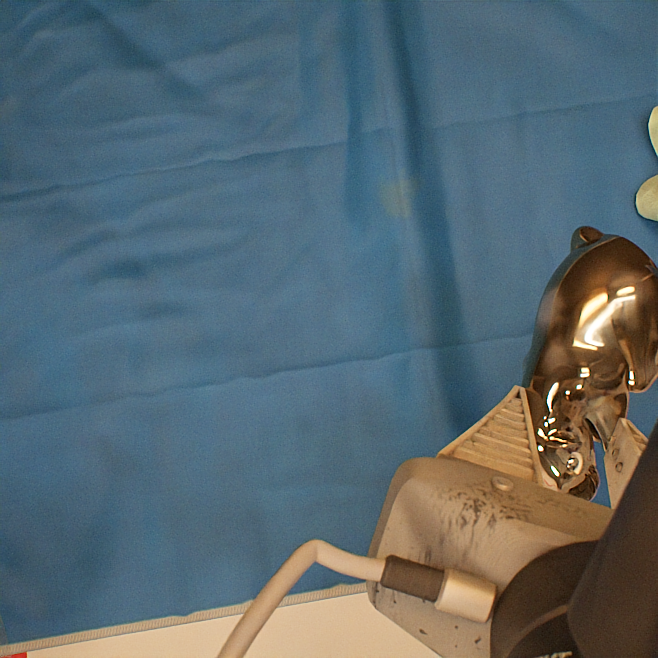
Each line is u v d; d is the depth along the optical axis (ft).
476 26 2.101
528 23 2.102
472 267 2.048
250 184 2.068
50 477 2.006
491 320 2.036
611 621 0.705
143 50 2.098
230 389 2.023
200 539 1.993
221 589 1.982
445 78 2.090
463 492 1.018
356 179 2.060
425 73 2.088
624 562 0.705
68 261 2.052
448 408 1.994
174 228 2.059
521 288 2.043
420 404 1.992
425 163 2.057
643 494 0.705
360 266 2.047
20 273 2.049
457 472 1.047
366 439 2.012
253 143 2.076
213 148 2.075
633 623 0.690
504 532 0.989
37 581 1.985
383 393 2.018
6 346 2.034
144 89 2.089
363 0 2.065
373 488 2.002
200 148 2.075
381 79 2.044
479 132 2.077
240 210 2.062
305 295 2.043
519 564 0.991
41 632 1.974
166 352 2.032
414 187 2.033
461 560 1.010
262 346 2.032
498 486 1.036
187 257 2.052
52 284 2.047
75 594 1.982
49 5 2.110
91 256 2.053
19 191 2.066
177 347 2.033
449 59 2.094
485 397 2.019
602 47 2.096
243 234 2.057
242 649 0.912
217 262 2.051
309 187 2.067
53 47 2.100
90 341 2.035
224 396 2.022
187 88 2.089
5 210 2.059
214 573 1.986
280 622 1.978
